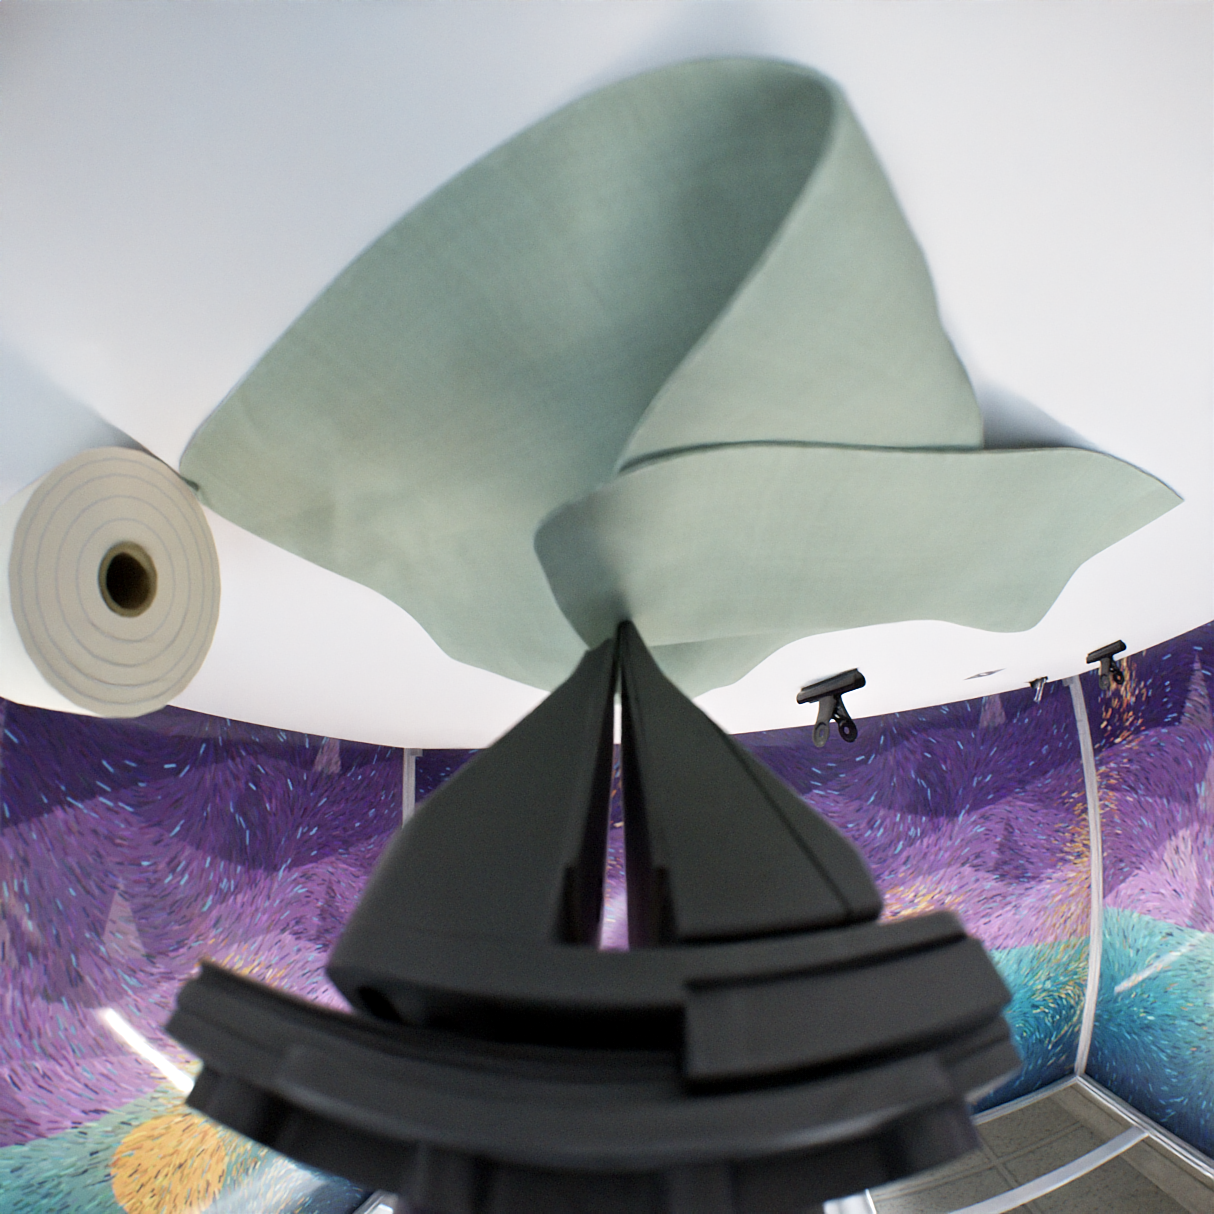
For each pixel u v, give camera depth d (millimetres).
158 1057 229
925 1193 663
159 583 70
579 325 58
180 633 75
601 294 53
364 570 125
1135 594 194
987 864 658
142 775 368
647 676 80
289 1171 280
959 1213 217
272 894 519
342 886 671
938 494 75
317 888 612
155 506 68
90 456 51
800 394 51
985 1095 453
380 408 69
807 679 342
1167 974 294
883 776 770
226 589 132
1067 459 74
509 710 407
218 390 58
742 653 139
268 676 264
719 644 129
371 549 114
